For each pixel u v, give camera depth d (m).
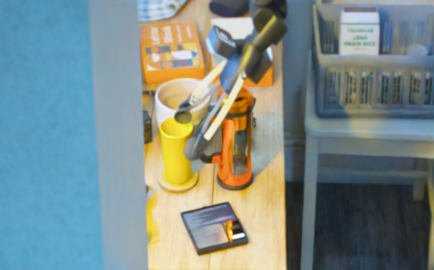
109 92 0.904
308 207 3.314
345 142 3.216
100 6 0.845
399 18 3.353
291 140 3.788
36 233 0.877
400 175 3.496
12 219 0.873
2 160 0.849
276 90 2.738
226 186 2.445
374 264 3.535
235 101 2.352
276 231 2.338
